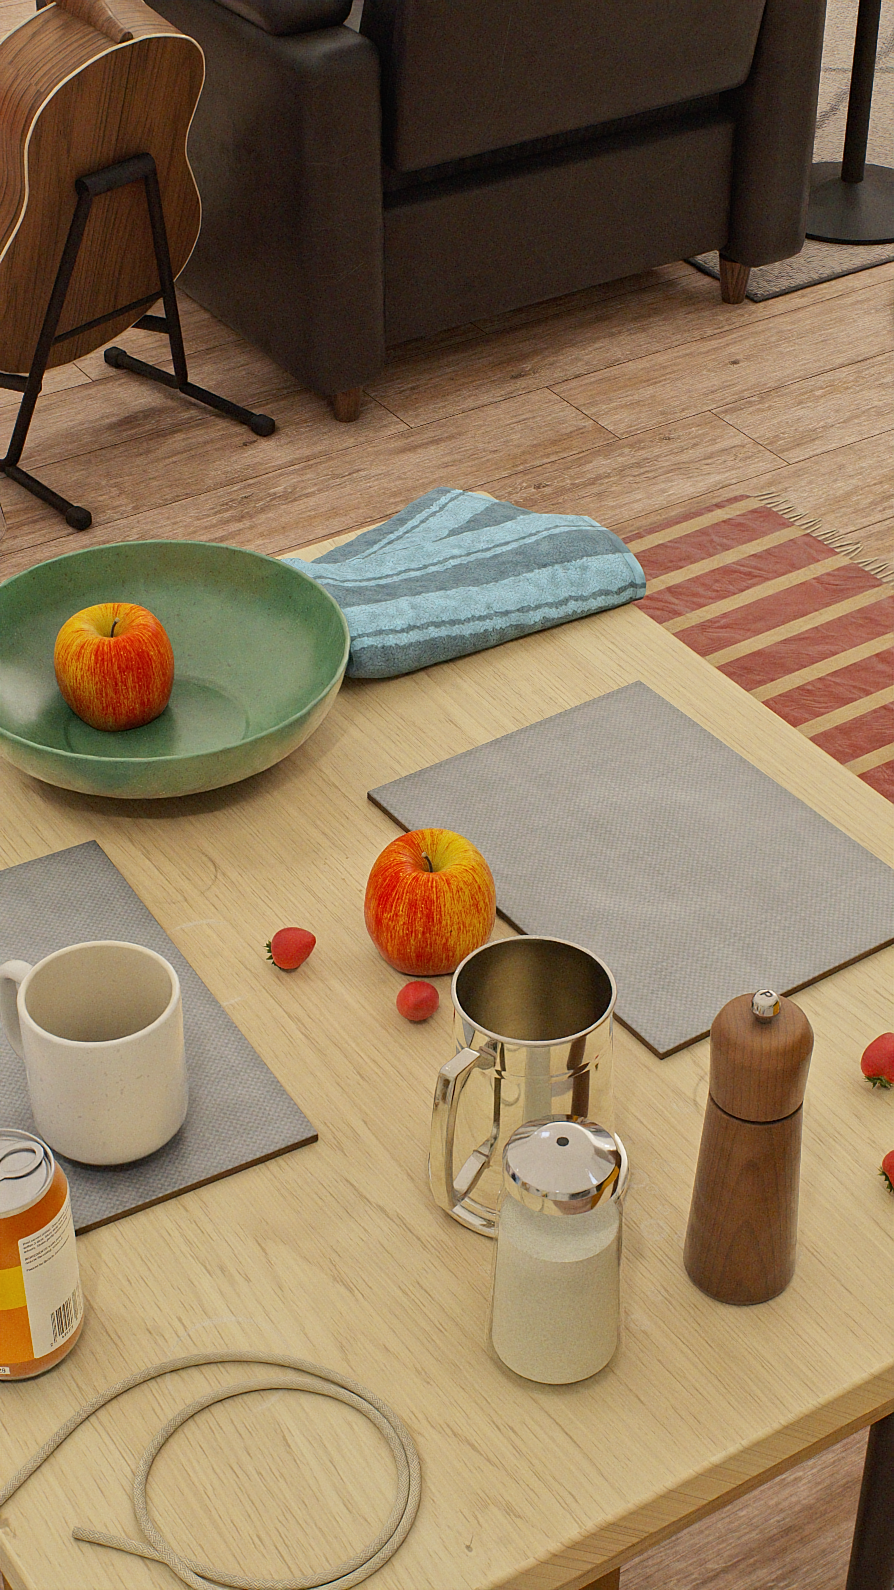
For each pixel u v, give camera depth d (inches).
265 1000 56.64
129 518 129.71
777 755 64.09
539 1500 45.91
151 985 52.19
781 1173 47.75
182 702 65.33
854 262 153.44
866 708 116.28
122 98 122.26
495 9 124.78
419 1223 51.31
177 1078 51.39
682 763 63.40
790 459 134.86
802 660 119.37
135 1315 49.34
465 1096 49.94
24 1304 46.50
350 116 125.12
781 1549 79.99
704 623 121.84
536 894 59.28
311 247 128.53
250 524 129.30
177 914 59.01
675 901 59.10
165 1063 50.70
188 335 145.89
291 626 65.92
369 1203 51.74
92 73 119.31
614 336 146.05
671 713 65.12
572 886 59.52
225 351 144.35
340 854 60.82
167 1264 50.39
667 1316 49.39
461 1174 50.12
